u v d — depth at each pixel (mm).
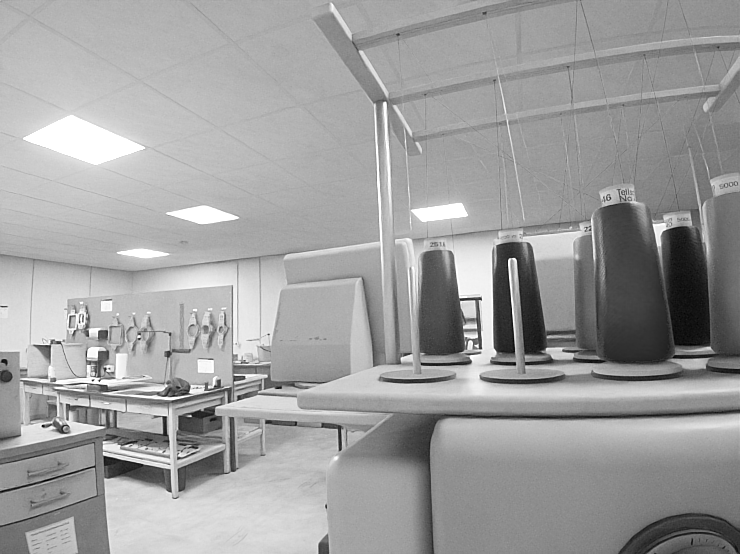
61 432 1497
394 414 360
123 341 4611
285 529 2710
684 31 1622
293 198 3931
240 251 6510
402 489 229
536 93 2212
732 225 226
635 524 169
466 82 416
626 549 166
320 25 322
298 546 2476
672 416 185
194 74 1908
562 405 205
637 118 2487
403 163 3177
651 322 234
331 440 4963
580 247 356
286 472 3874
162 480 3620
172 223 4624
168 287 7760
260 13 1541
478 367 350
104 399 3608
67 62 1687
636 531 168
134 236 5144
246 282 7118
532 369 295
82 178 3086
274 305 6866
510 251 371
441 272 393
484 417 218
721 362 227
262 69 1912
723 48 337
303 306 698
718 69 1884
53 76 1770
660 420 183
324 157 3000
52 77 1776
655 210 4854
